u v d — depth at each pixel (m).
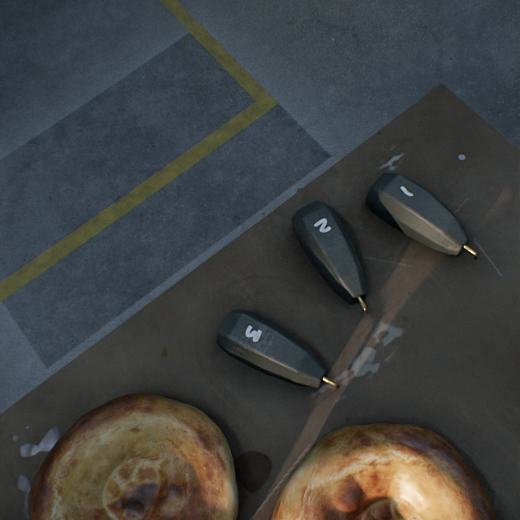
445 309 0.782
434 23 1.921
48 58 2.022
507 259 0.797
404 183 0.797
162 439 0.728
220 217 1.762
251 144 1.837
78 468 0.716
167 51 1.987
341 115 1.841
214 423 0.731
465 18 1.916
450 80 1.845
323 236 0.780
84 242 1.776
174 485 0.714
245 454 0.744
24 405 0.793
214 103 1.901
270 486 0.729
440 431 0.732
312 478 0.685
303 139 1.825
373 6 1.968
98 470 0.722
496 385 0.744
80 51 2.020
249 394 0.769
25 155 1.900
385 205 0.803
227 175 1.808
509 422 0.729
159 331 0.809
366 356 0.771
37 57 2.027
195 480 0.713
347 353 0.775
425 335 0.773
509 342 0.761
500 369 0.750
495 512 0.698
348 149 1.798
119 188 1.828
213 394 0.773
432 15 1.932
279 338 0.740
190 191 1.801
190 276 0.832
